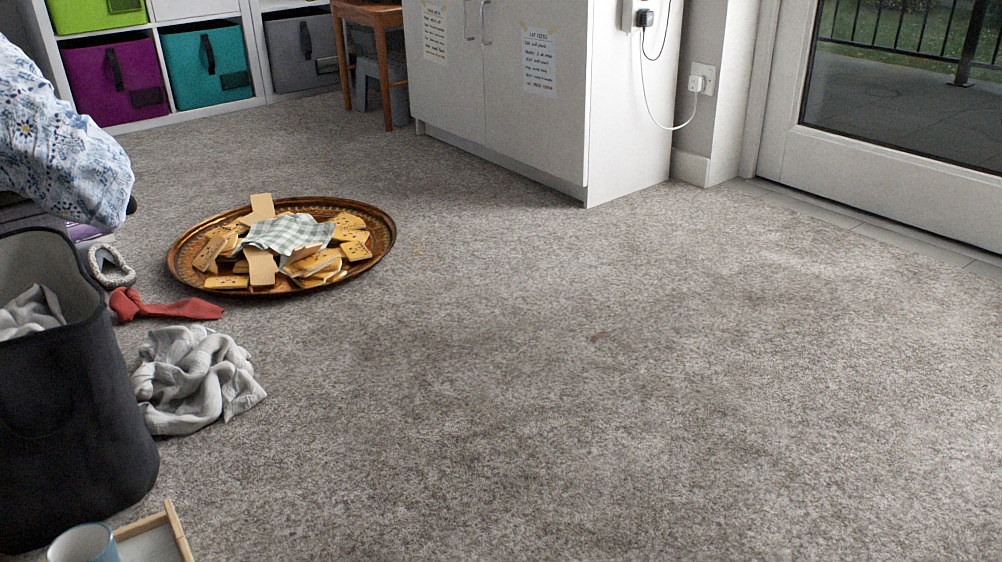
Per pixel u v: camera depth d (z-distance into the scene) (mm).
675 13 2218
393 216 2277
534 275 1940
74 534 1075
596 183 2278
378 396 1519
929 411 1443
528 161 2416
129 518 1251
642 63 2210
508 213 2278
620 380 1548
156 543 1168
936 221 2060
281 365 1619
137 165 2707
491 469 1332
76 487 1182
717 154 2385
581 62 2091
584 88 2114
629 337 1684
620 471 1321
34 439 1085
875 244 2051
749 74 2335
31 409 1091
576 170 2249
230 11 3108
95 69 2877
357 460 1359
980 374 1540
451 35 2528
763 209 2264
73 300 1420
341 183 2516
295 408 1492
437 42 2604
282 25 3226
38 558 1183
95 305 1305
